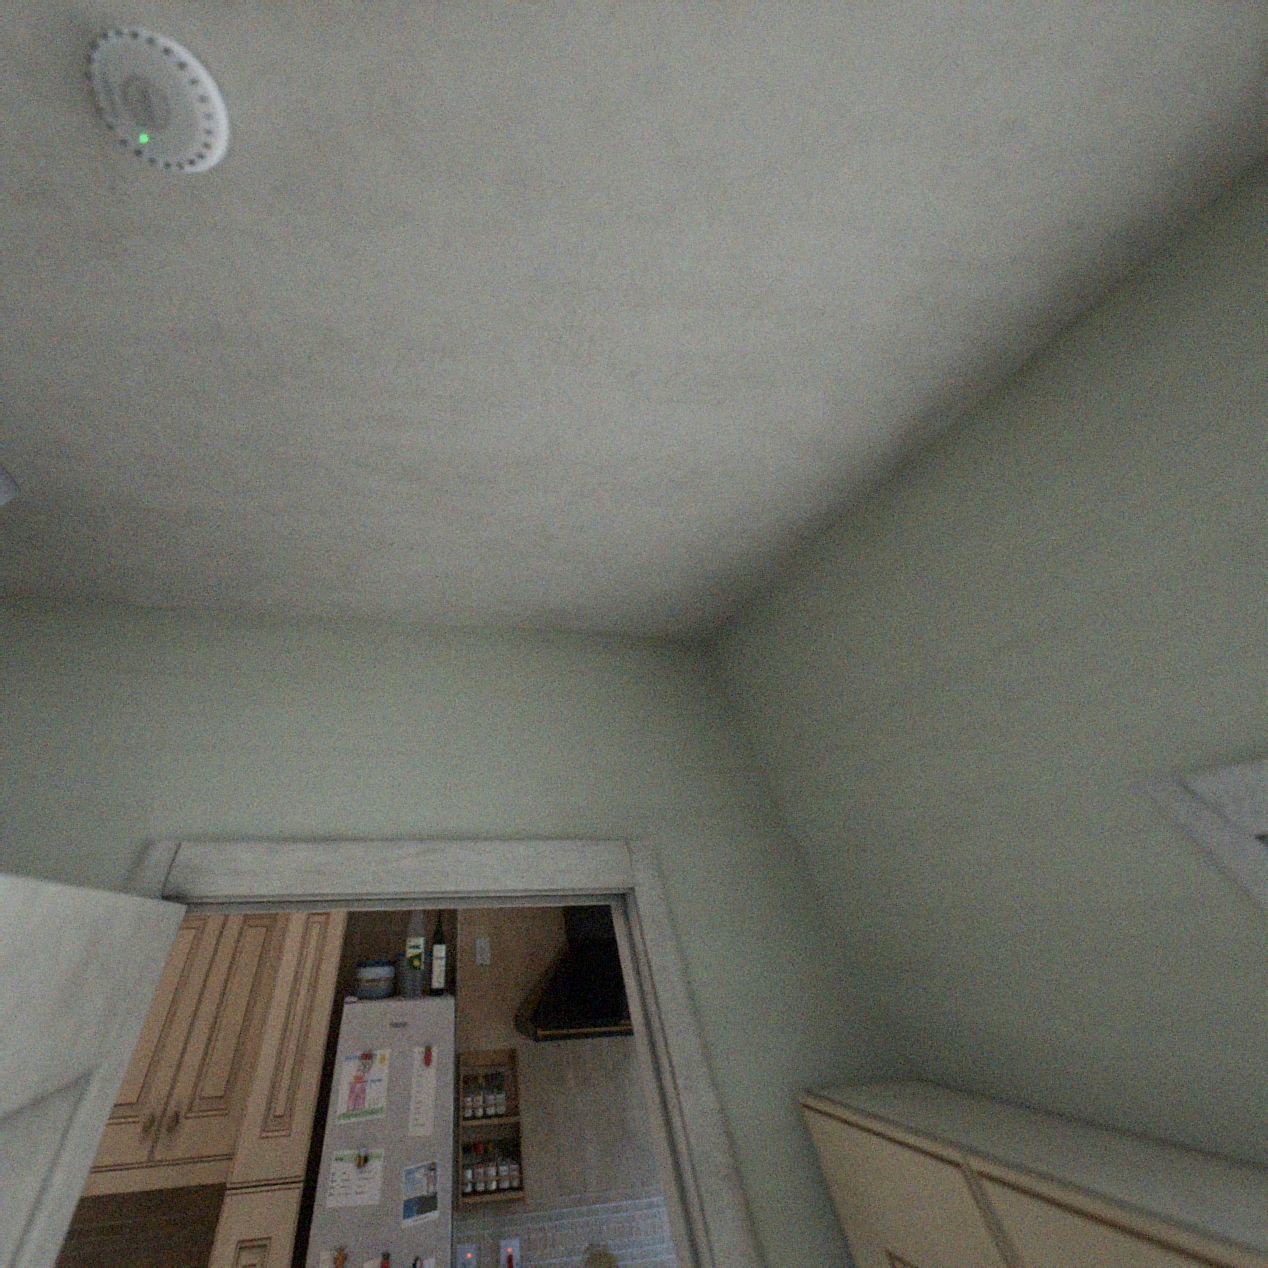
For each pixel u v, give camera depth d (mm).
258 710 854
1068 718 518
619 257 494
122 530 802
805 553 895
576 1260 1597
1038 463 573
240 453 681
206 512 774
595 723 945
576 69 385
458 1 355
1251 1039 388
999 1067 534
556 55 378
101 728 788
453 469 715
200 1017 1852
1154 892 445
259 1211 1449
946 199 461
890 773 692
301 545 845
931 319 554
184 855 666
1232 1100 392
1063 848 508
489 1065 1905
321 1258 1395
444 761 838
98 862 654
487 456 697
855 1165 496
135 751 769
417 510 783
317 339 554
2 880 307
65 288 504
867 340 572
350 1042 1731
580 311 536
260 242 475
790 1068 609
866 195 457
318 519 794
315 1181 1750
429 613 1037
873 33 373
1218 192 463
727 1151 539
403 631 1041
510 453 694
